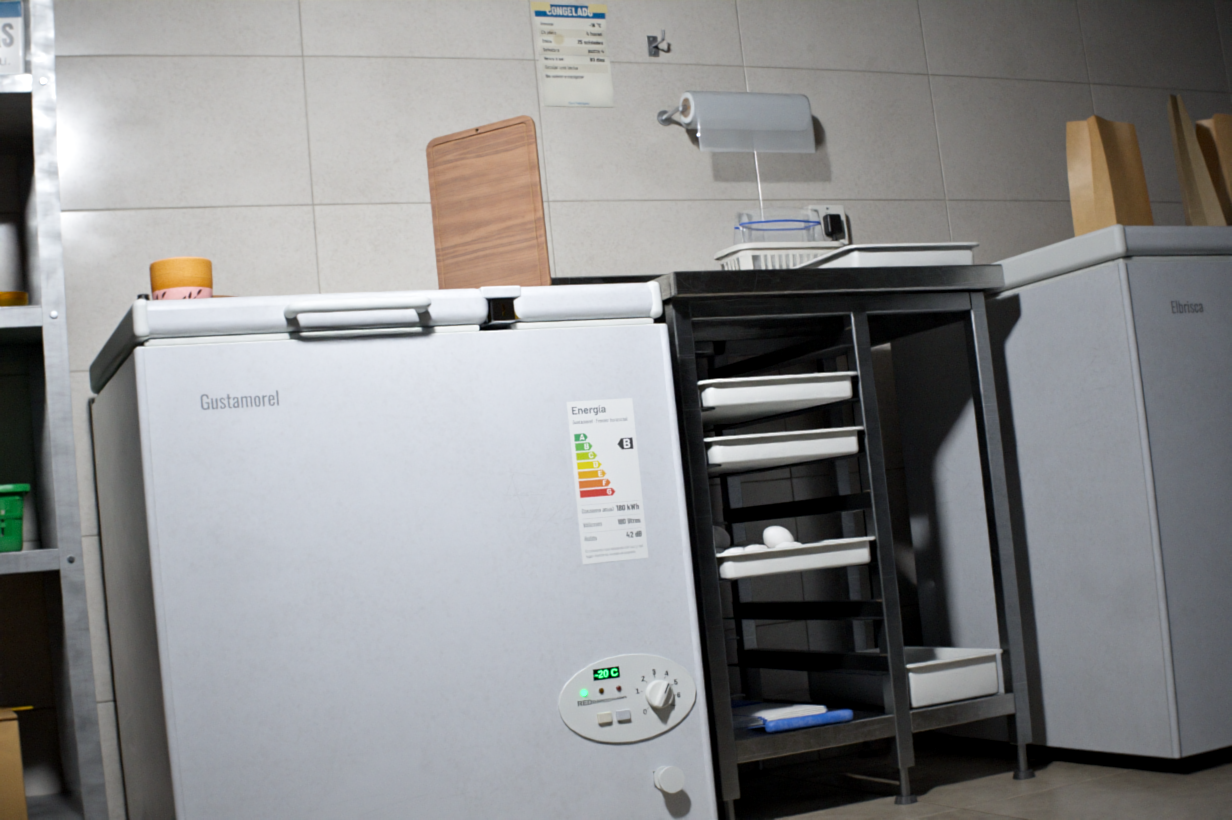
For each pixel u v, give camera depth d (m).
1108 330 2.599
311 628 2.114
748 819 2.610
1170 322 2.585
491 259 2.462
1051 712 2.782
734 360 3.200
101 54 2.783
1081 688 2.705
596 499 2.292
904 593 3.290
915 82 3.455
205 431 2.090
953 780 2.760
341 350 2.175
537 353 2.284
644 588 2.305
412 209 2.978
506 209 2.449
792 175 3.304
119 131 2.781
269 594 2.098
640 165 3.171
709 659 2.482
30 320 2.314
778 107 3.186
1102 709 2.656
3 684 2.597
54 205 2.344
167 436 2.070
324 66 2.943
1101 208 2.942
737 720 2.652
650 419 2.340
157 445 2.064
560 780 2.222
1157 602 2.522
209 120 2.847
